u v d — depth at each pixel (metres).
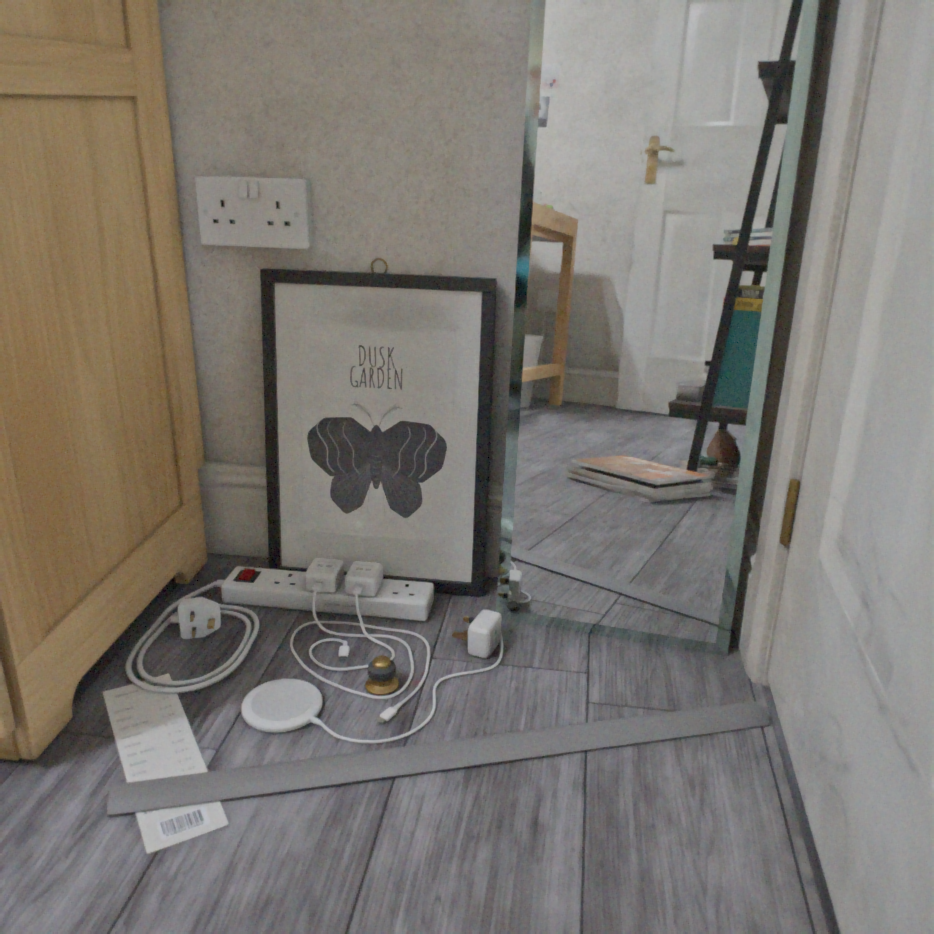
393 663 1.038
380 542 1.242
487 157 1.087
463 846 0.823
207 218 1.137
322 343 1.180
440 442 1.193
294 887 0.777
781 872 0.800
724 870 0.801
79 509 0.975
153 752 0.933
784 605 0.988
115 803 0.852
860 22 0.797
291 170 1.127
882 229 0.747
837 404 0.836
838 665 0.779
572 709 1.011
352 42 1.060
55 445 0.922
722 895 0.776
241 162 1.132
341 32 1.057
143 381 1.097
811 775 0.838
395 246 1.144
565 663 1.094
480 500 1.198
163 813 0.853
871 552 0.722
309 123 1.102
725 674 1.078
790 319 1.042
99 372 0.996
